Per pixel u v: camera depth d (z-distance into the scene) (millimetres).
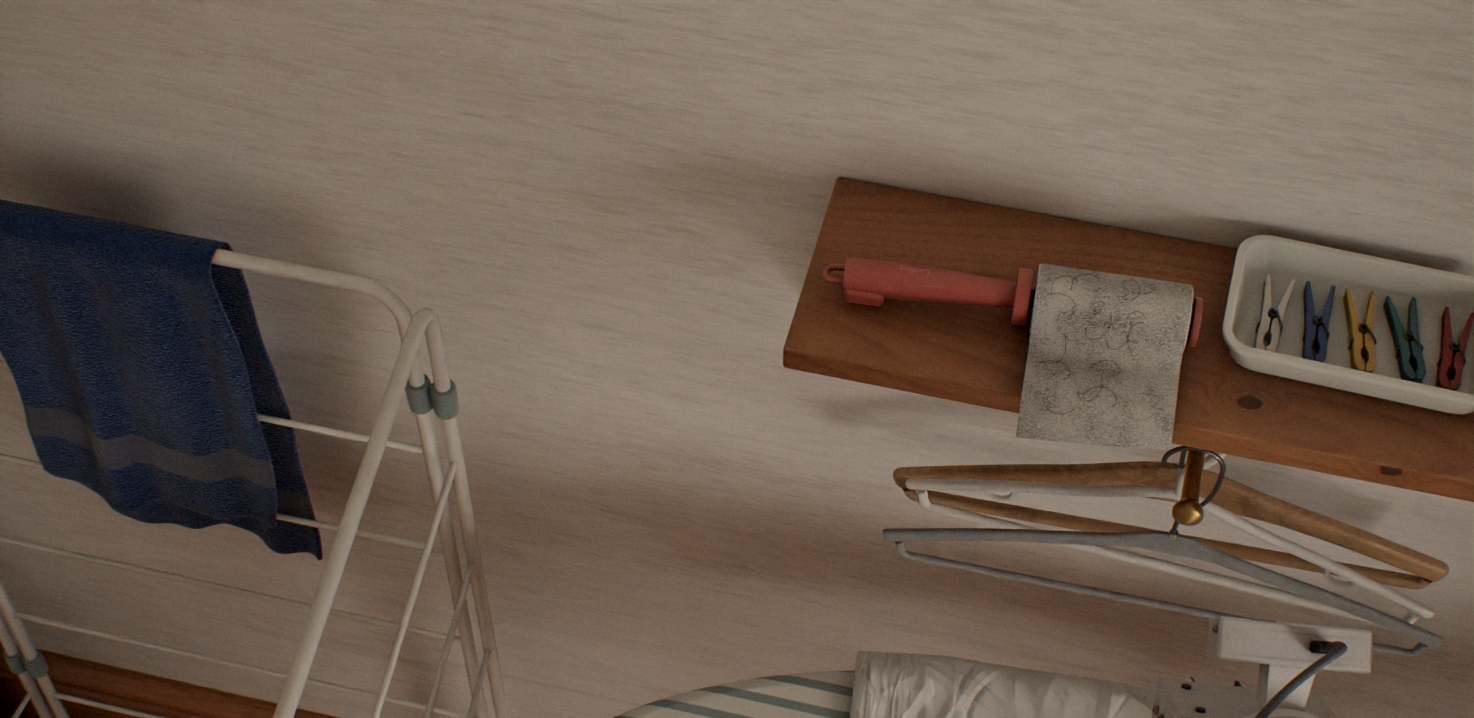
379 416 1524
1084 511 1748
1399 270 1421
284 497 1898
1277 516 1586
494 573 2058
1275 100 1363
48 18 1596
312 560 2126
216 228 1744
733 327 1677
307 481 2013
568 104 1528
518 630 2132
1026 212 1491
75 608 2338
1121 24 1347
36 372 1801
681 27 1443
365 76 1558
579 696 2207
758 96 1475
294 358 1861
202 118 1641
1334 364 1399
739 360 1708
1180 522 1401
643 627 2067
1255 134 1389
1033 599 1865
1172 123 1400
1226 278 1452
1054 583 1584
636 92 1502
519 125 1558
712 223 1588
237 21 1547
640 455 1844
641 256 1638
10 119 1701
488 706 2274
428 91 1554
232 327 1720
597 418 1818
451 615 2142
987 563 1840
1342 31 1308
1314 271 1440
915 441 1732
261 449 1792
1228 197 1438
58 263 1657
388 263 1723
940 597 1899
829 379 1698
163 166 1699
